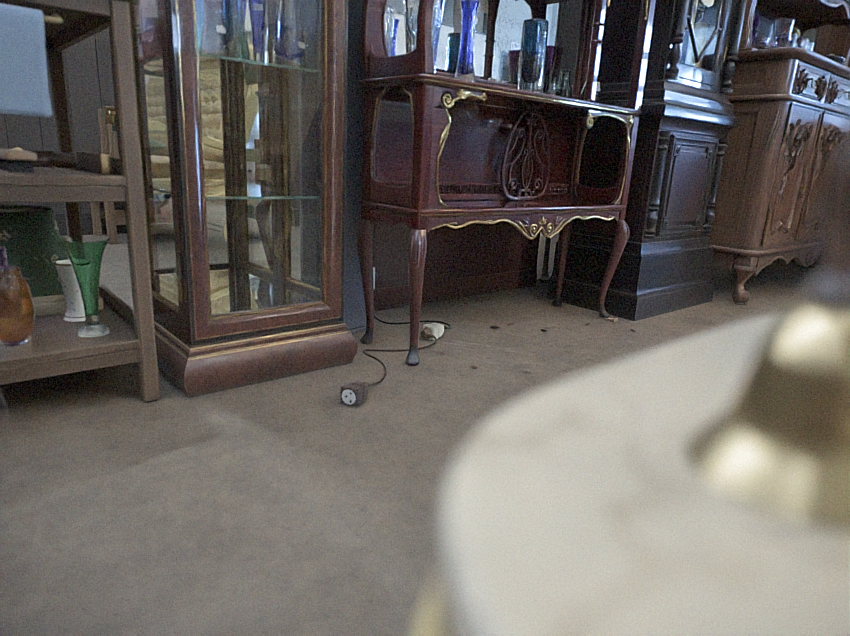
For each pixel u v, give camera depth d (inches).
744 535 5.72
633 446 7.43
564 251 87.84
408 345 67.92
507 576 4.99
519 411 8.29
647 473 6.79
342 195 56.44
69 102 125.82
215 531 33.41
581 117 82.80
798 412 6.18
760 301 101.22
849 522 5.85
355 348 60.62
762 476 6.26
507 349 68.35
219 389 52.30
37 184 41.05
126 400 49.66
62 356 44.64
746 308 95.42
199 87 46.45
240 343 53.08
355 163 66.10
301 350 56.62
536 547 5.38
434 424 48.21
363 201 63.38
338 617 27.70
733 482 6.43
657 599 4.81
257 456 41.76
